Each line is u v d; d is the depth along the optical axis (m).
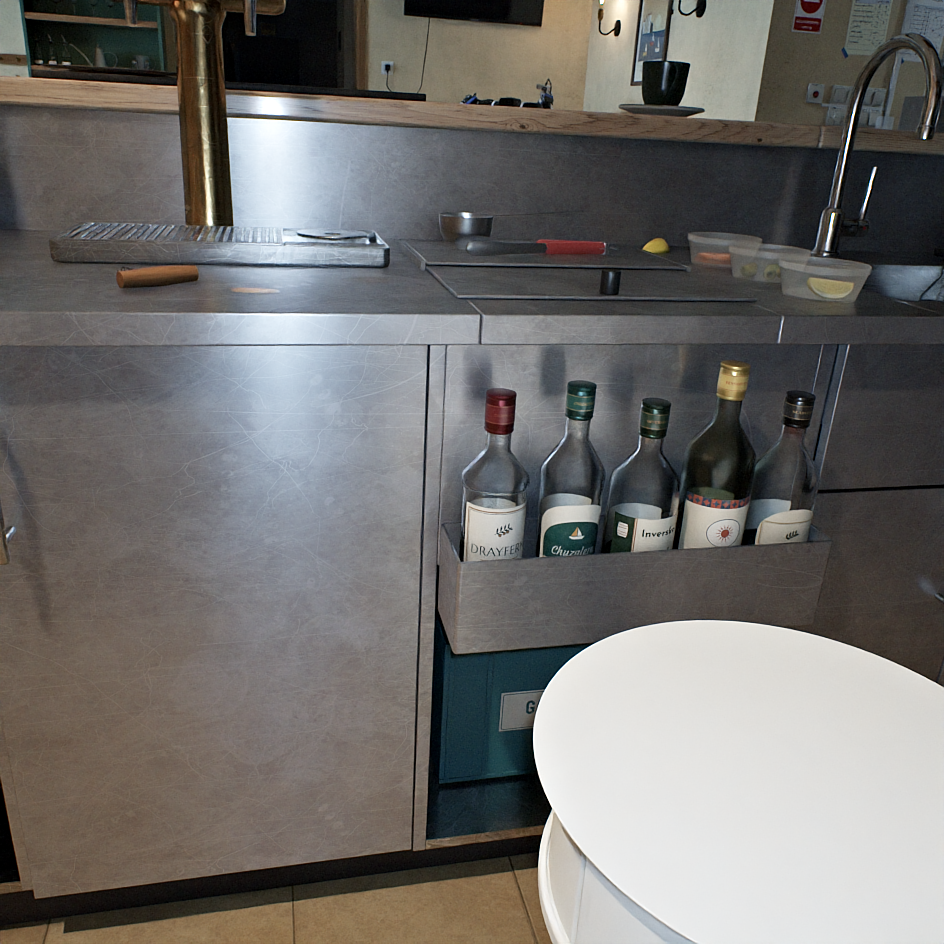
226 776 1.105
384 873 1.307
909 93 4.206
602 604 1.002
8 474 0.902
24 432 0.889
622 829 0.582
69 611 0.974
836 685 0.751
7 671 0.985
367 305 0.926
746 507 1.017
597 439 1.037
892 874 0.558
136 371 0.890
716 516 1.005
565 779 0.624
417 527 1.029
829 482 1.136
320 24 10.663
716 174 1.551
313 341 0.888
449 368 0.963
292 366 0.924
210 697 1.056
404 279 1.093
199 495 0.956
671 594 1.018
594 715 0.695
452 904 1.261
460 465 1.011
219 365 0.906
